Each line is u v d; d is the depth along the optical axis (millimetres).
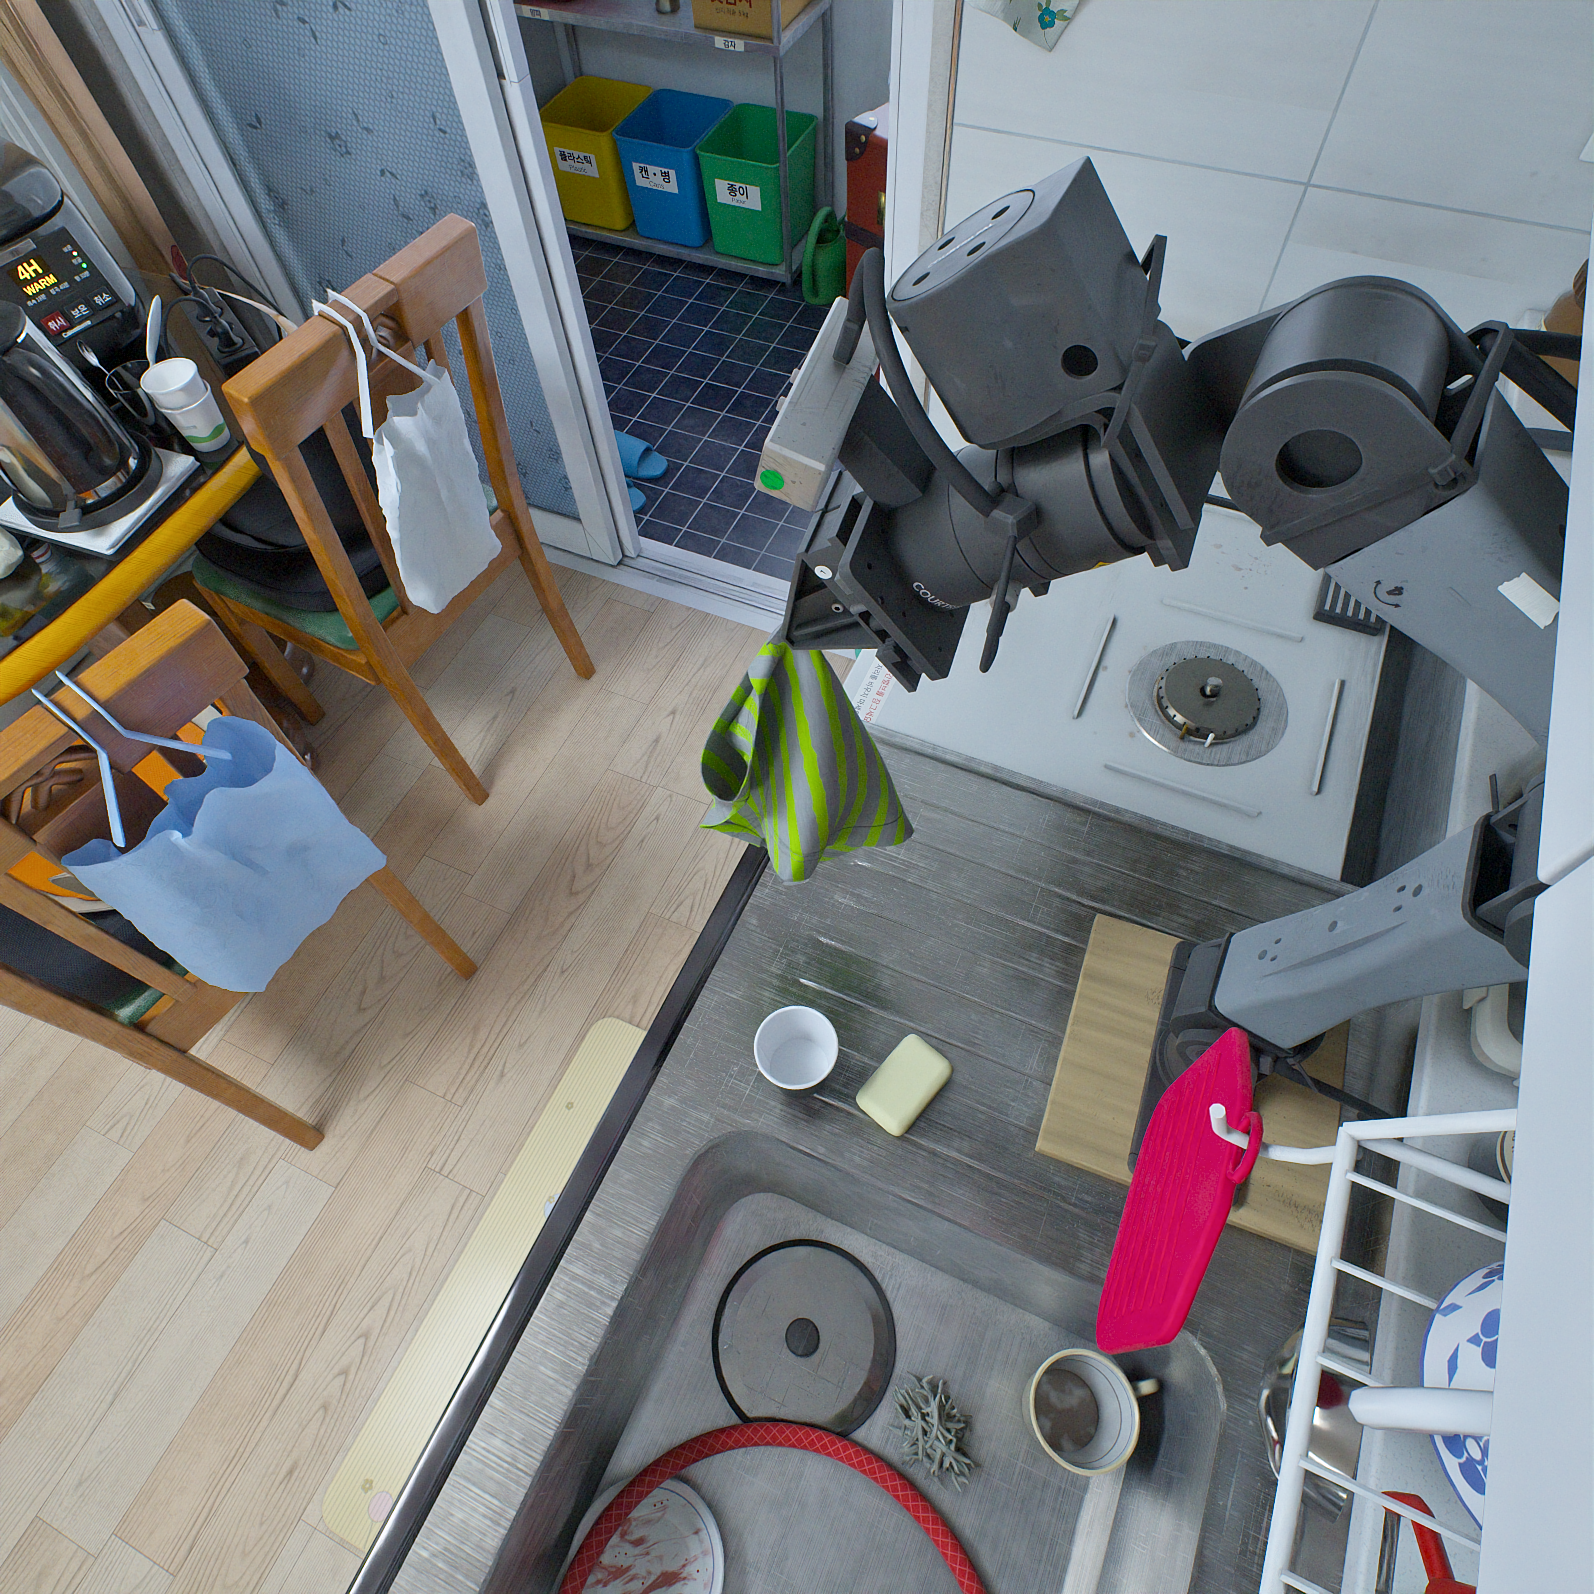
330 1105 1626
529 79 1449
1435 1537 338
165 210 1862
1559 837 197
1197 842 858
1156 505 359
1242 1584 601
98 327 1423
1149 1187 442
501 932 1776
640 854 1847
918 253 1311
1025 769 936
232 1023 1707
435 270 1254
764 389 2539
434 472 1338
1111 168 1127
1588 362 276
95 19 1586
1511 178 984
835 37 2485
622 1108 760
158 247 1805
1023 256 300
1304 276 1132
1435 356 298
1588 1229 147
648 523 2302
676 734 1986
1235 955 617
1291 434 301
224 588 1645
